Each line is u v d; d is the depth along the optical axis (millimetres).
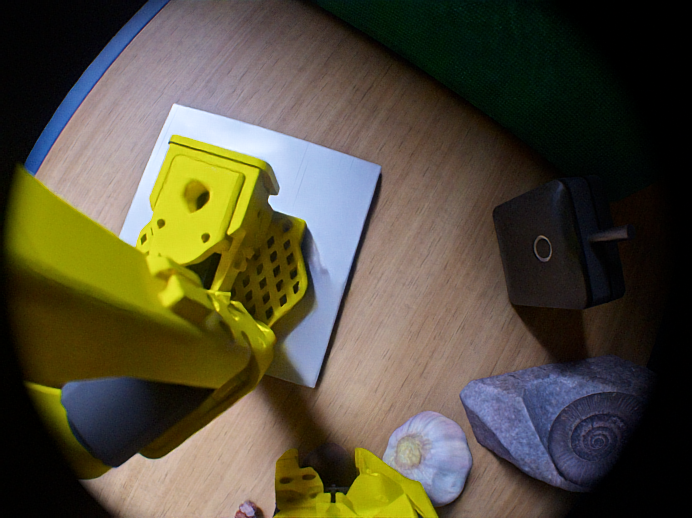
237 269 140
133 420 62
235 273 150
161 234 121
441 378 206
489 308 213
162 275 55
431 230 214
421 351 206
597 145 183
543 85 175
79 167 198
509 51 170
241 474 190
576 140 190
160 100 207
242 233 136
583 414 165
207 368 61
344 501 98
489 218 218
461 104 225
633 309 223
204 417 88
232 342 68
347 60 221
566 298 156
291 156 202
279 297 177
